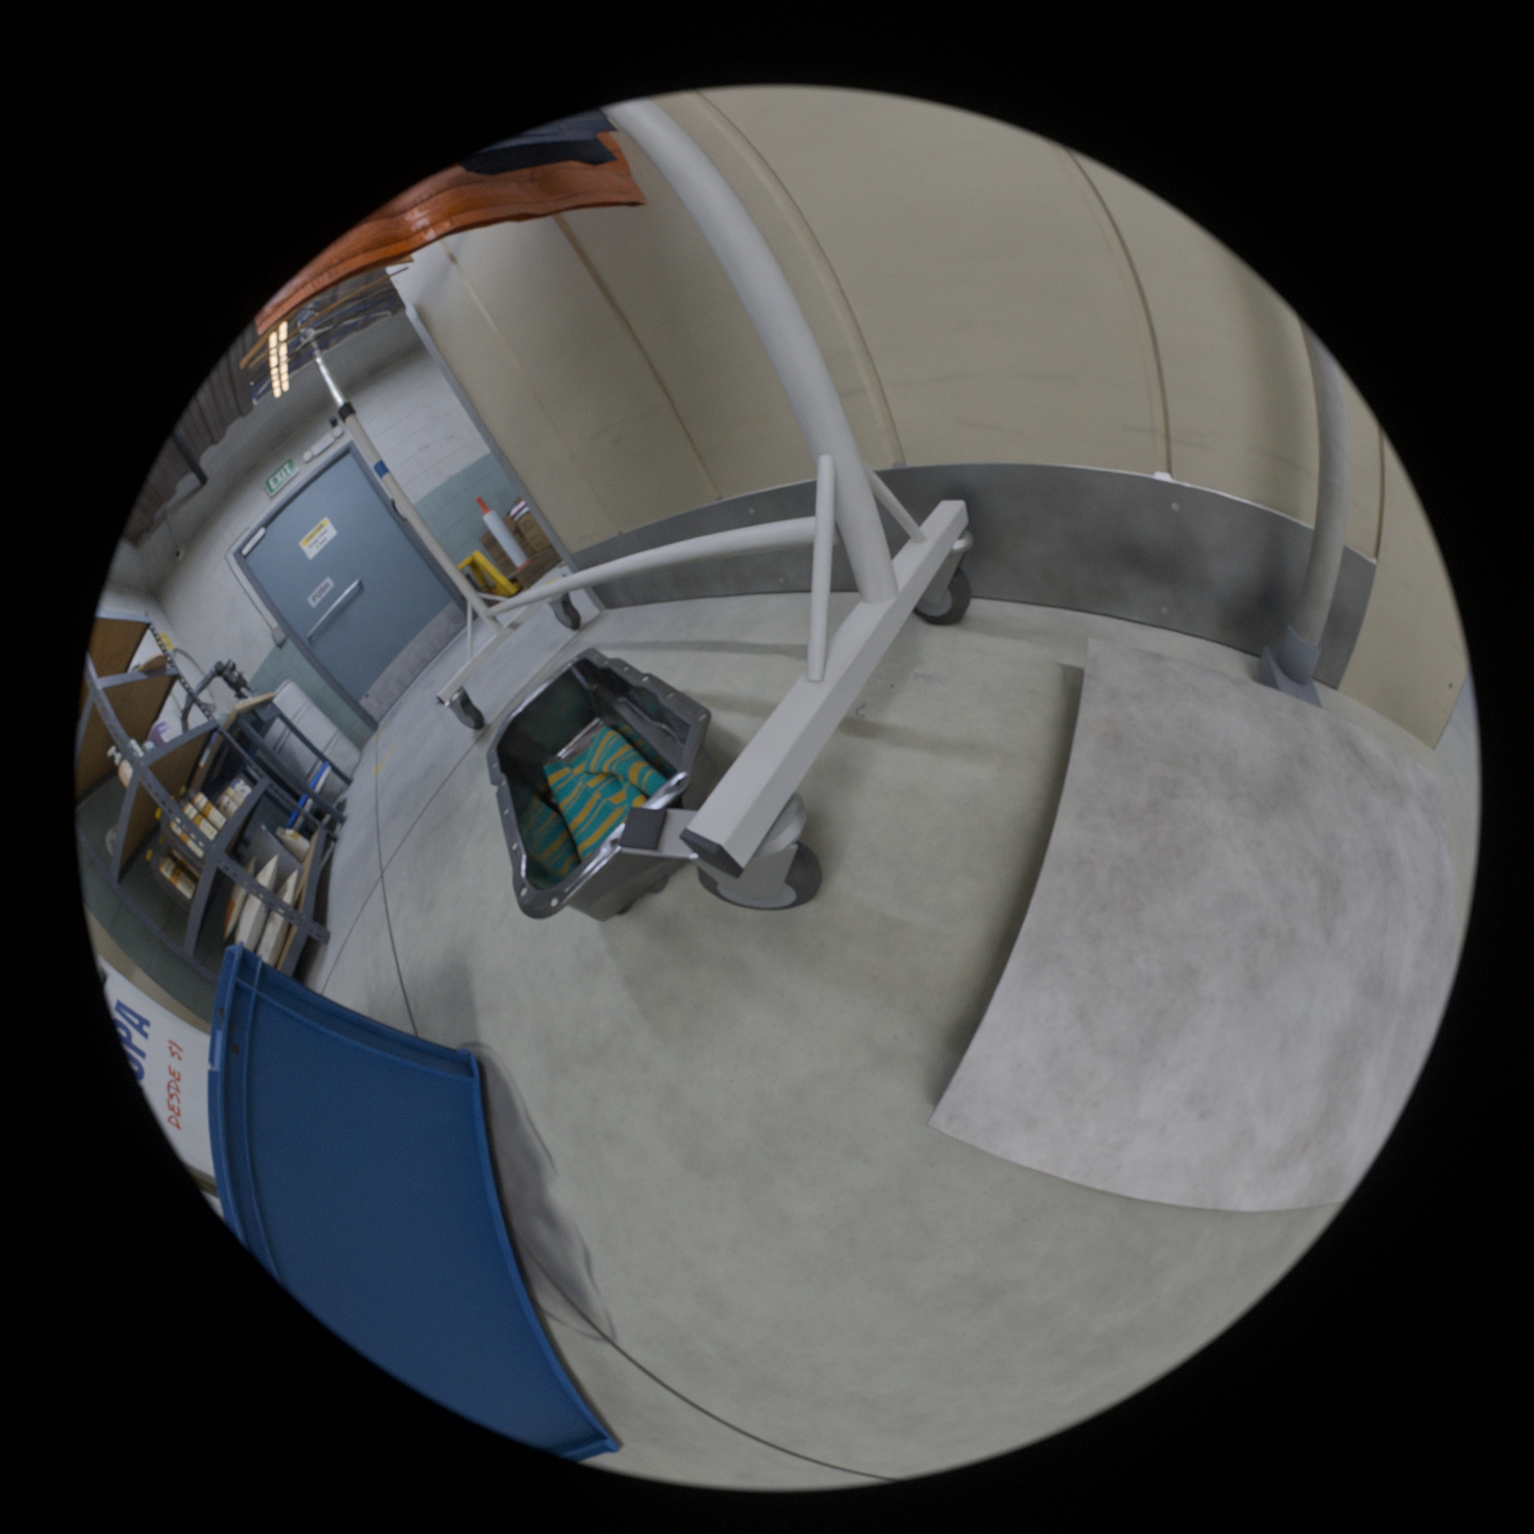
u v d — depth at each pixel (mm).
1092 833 237
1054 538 392
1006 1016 198
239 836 814
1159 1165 100
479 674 1420
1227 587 269
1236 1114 88
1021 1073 174
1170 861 200
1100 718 282
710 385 431
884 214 132
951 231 127
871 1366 90
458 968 474
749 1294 161
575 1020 367
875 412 383
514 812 413
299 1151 87
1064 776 336
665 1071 308
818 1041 287
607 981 384
